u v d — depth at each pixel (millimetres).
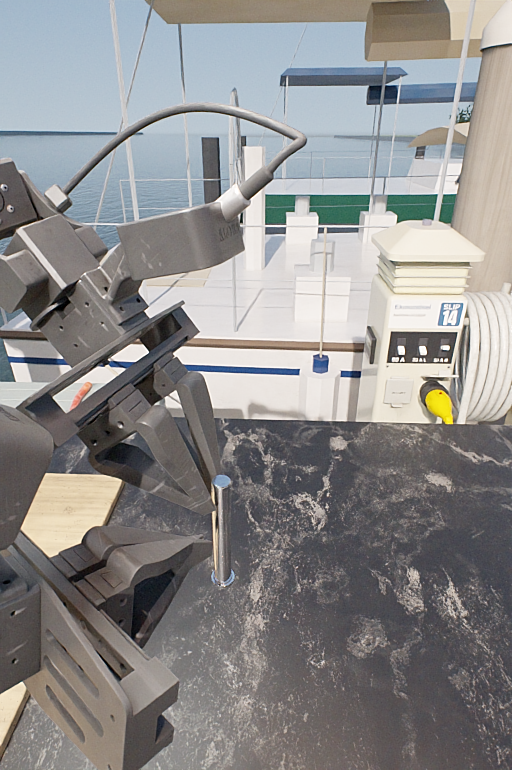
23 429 167
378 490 788
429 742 462
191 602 601
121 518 733
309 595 609
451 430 947
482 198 1404
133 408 248
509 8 1225
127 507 755
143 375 271
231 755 453
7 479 161
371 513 741
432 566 650
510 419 1540
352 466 846
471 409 1275
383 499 769
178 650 545
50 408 211
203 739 465
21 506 168
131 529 267
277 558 663
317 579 631
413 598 605
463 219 1468
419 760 449
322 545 683
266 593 612
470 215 1446
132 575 225
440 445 902
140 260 211
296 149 194
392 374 1273
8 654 193
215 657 538
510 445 901
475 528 712
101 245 260
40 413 206
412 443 908
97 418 256
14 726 473
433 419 1334
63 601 218
